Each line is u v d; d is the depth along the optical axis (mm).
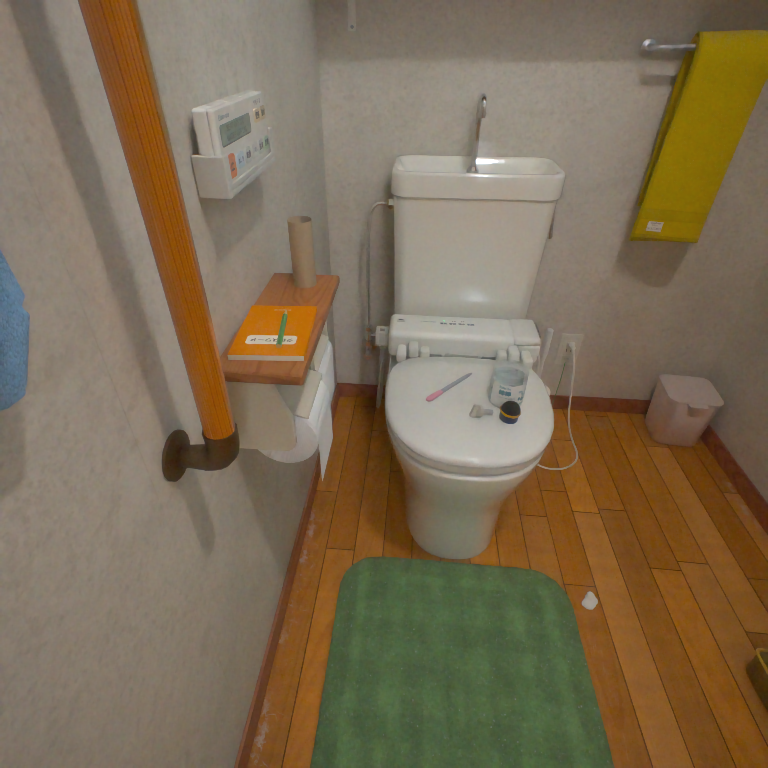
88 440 412
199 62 577
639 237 1298
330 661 1036
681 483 1467
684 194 1219
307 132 1120
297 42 999
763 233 1350
